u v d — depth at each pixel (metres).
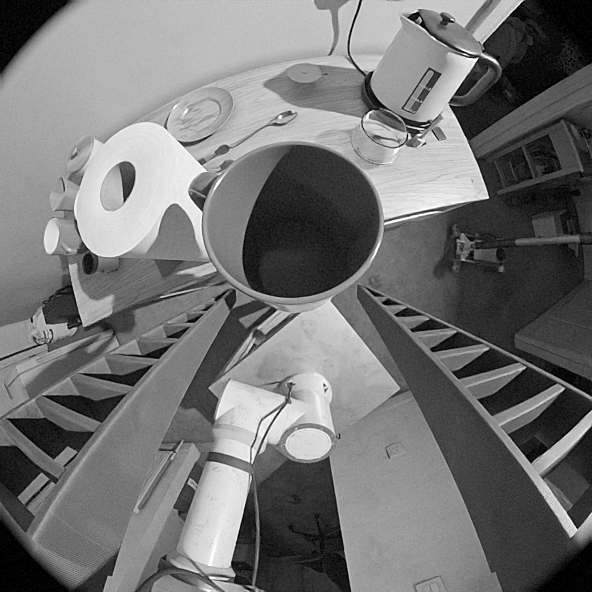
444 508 0.511
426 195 0.363
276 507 1.523
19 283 0.586
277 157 0.104
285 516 1.548
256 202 0.137
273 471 1.450
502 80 0.926
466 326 1.339
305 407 0.446
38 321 0.888
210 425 1.385
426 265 1.281
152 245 0.160
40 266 0.633
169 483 0.971
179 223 0.171
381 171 0.356
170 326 0.069
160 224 0.146
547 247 1.284
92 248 0.139
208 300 0.096
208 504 0.237
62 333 1.076
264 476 1.458
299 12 0.192
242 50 0.267
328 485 1.486
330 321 0.587
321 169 0.112
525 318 1.355
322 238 0.186
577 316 1.006
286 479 1.465
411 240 1.261
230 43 0.238
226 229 0.118
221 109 0.323
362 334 1.323
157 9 0.096
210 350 1.315
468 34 0.114
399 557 0.382
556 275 1.319
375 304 0.088
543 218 1.115
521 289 1.321
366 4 0.171
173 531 0.951
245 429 0.364
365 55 0.316
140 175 0.134
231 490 0.271
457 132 0.344
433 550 0.354
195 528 0.197
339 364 0.602
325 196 0.137
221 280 1.178
